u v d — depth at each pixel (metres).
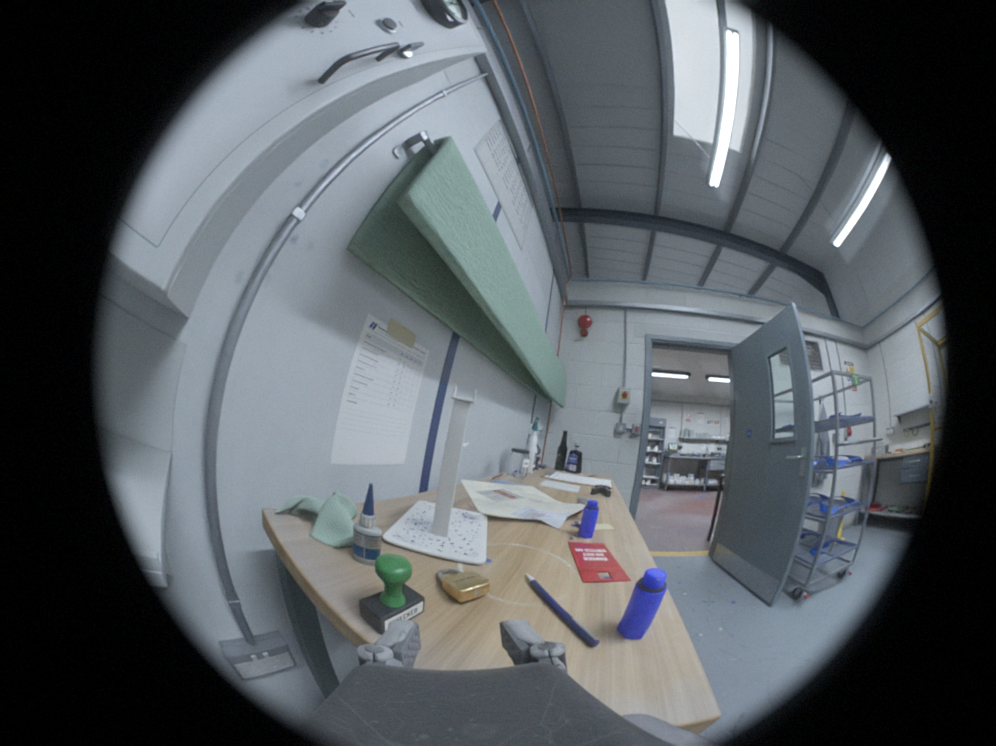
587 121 1.992
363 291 0.380
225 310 0.144
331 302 0.318
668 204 2.806
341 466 0.348
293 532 0.148
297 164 0.172
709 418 5.248
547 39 0.881
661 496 4.087
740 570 0.826
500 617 0.141
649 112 1.519
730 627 0.401
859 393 0.843
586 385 2.146
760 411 1.230
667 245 3.635
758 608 0.417
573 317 2.390
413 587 0.157
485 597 0.170
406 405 0.523
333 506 0.197
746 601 0.540
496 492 0.611
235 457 0.157
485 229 0.539
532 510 0.498
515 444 1.310
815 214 1.122
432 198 0.331
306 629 0.102
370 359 0.416
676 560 1.391
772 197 1.533
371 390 0.423
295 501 0.178
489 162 0.719
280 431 0.238
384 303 0.435
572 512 0.472
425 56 0.120
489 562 0.246
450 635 0.105
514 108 0.968
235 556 0.100
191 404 0.098
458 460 0.310
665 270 4.278
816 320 1.370
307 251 0.253
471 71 0.433
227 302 0.145
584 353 2.242
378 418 0.441
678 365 3.796
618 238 4.019
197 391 0.109
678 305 2.076
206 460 0.103
